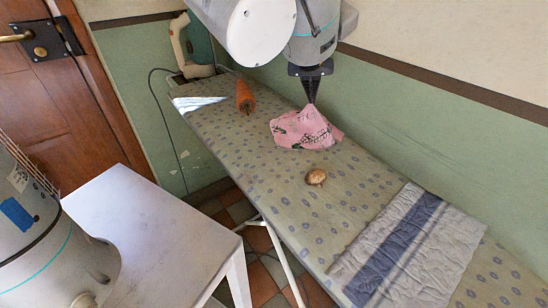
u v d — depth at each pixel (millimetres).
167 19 911
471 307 344
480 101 416
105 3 786
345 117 689
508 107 389
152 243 443
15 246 258
